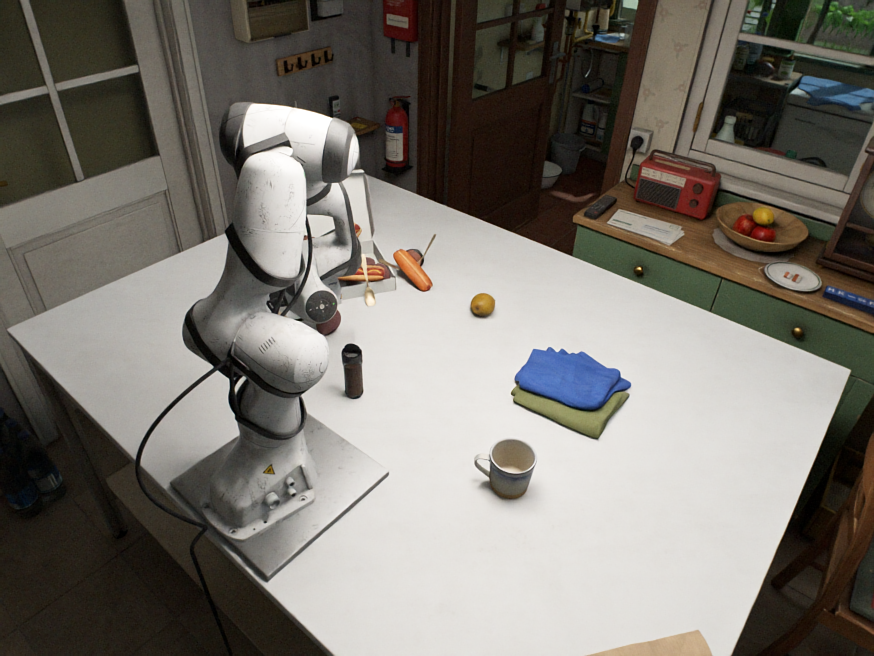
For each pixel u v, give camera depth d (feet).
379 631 3.202
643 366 4.958
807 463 4.185
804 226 6.363
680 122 7.138
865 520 4.289
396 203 7.138
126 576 6.445
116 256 7.909
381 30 9.285
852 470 7.522
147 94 7.361
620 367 4.941
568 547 3.631
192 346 3.234
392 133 9.577
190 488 3.829
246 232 2.942
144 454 4.093
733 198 7.056
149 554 6.662
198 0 7.126
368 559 3.534
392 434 4.306
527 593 3.394
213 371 3.059
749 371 4.943
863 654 5.969
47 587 6.306
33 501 6.876
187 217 8.490
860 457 7.368
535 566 3.527
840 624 4.822
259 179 2.890
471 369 4.874
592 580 3.465
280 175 2.903
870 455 4.503
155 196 8.027
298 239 3.064
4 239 6.740
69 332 5.096
